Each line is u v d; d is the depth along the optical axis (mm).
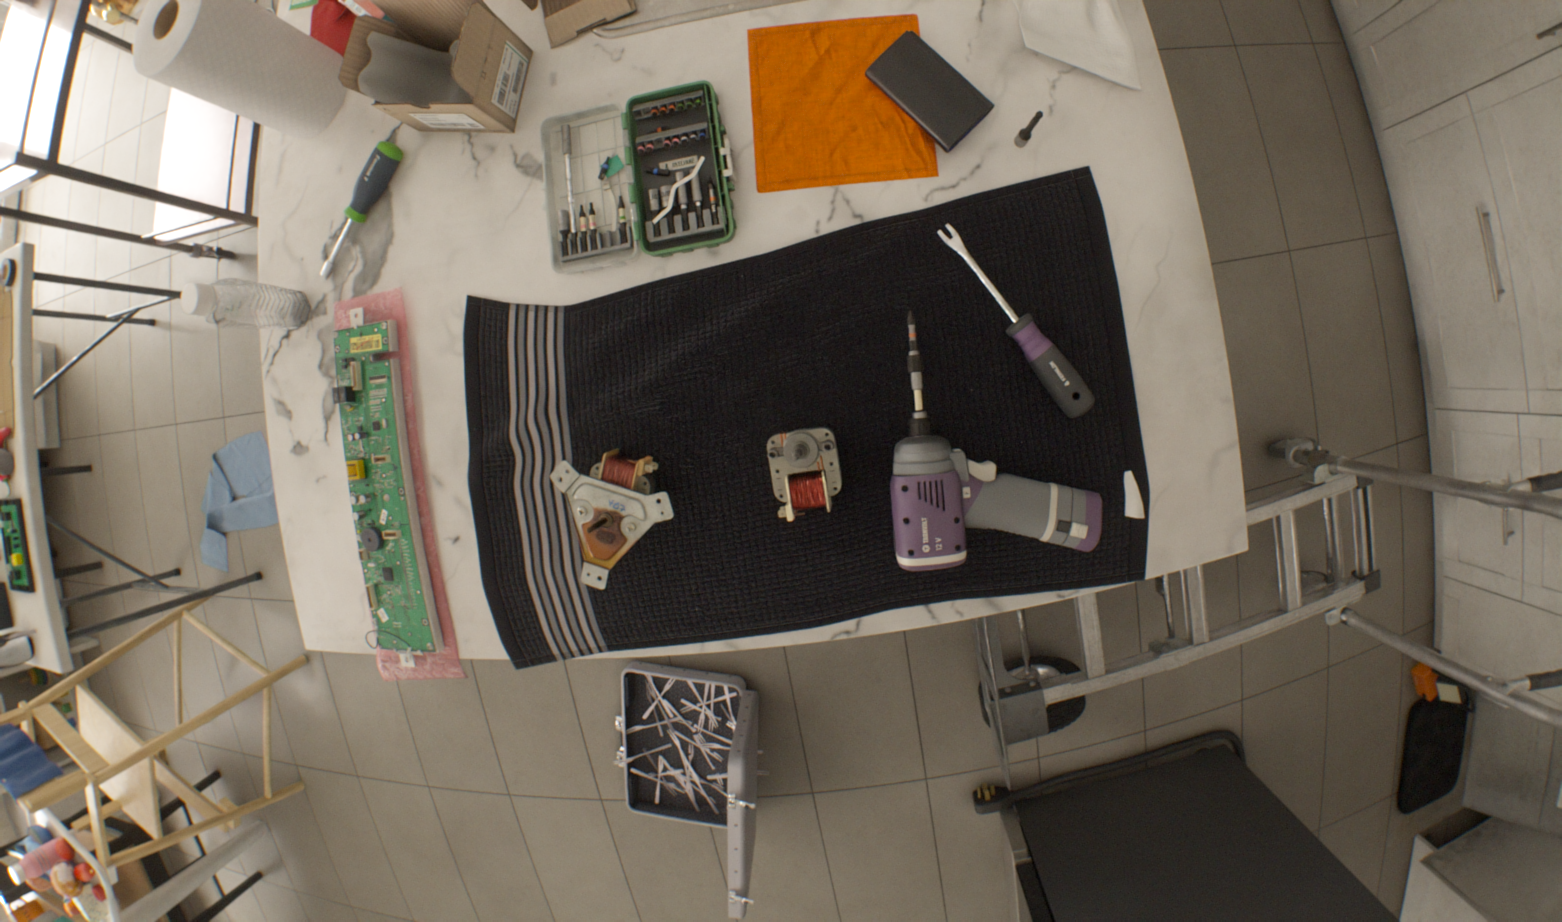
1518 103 969
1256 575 1428
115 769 808
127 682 1476
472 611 584
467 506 594
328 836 1415
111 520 1536
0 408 818
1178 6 1573
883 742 1423
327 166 635
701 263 609
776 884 1387
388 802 1428
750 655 1455
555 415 594
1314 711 1379
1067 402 555
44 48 711
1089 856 1100
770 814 1410
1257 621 1188
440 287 616
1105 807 1251
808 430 562
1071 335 588
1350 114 1531
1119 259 597
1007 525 527
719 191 596
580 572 582
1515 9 913
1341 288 1488
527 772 1434
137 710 1464
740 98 623
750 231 610
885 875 1382
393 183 629
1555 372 959
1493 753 1247
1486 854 1084
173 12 431
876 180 610
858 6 629
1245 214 1515
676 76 628
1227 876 916
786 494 557
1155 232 598
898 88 595
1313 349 1477
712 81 626
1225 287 1500
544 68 634
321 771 1439
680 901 1386
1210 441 578
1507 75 975
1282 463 1453
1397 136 1365
